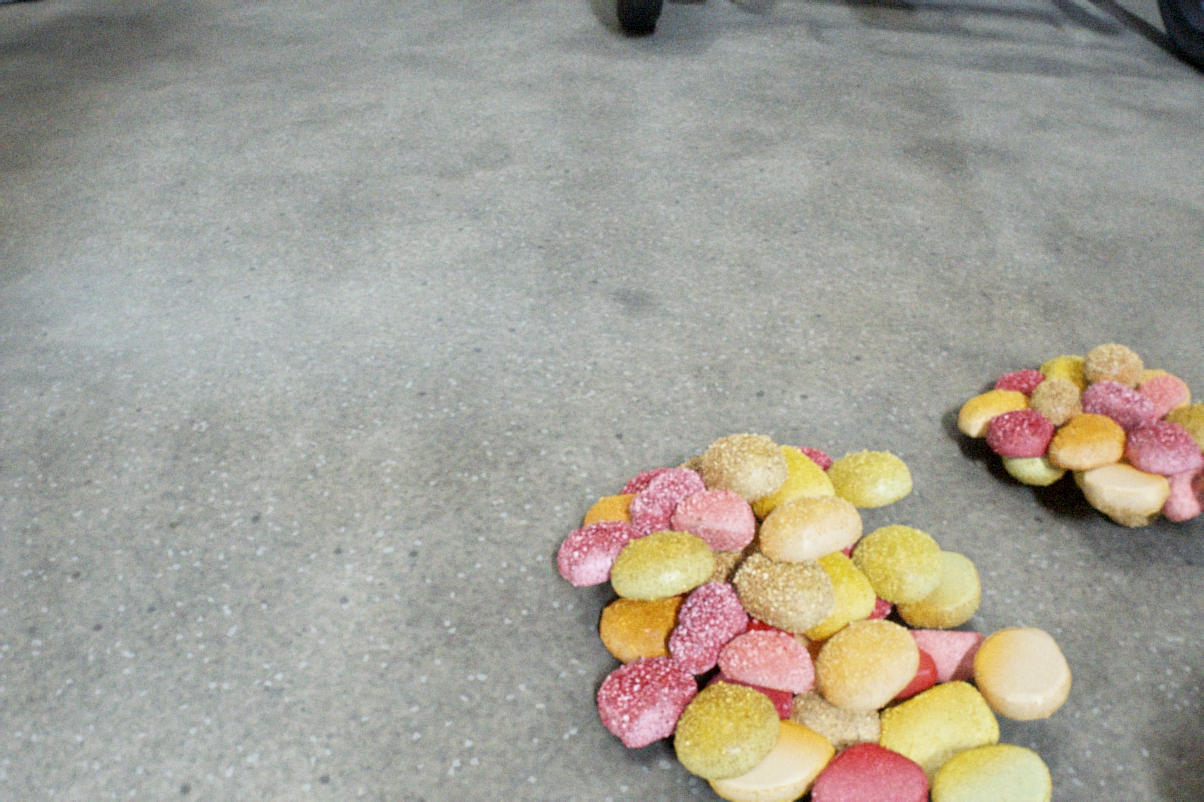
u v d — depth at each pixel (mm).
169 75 681
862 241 452
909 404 351
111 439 339
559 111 588
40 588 281
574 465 326
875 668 217
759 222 467
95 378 370
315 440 338
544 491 316
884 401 352
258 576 286
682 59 673
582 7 791
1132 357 305
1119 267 437
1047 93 642
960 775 194
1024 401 320
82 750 235
